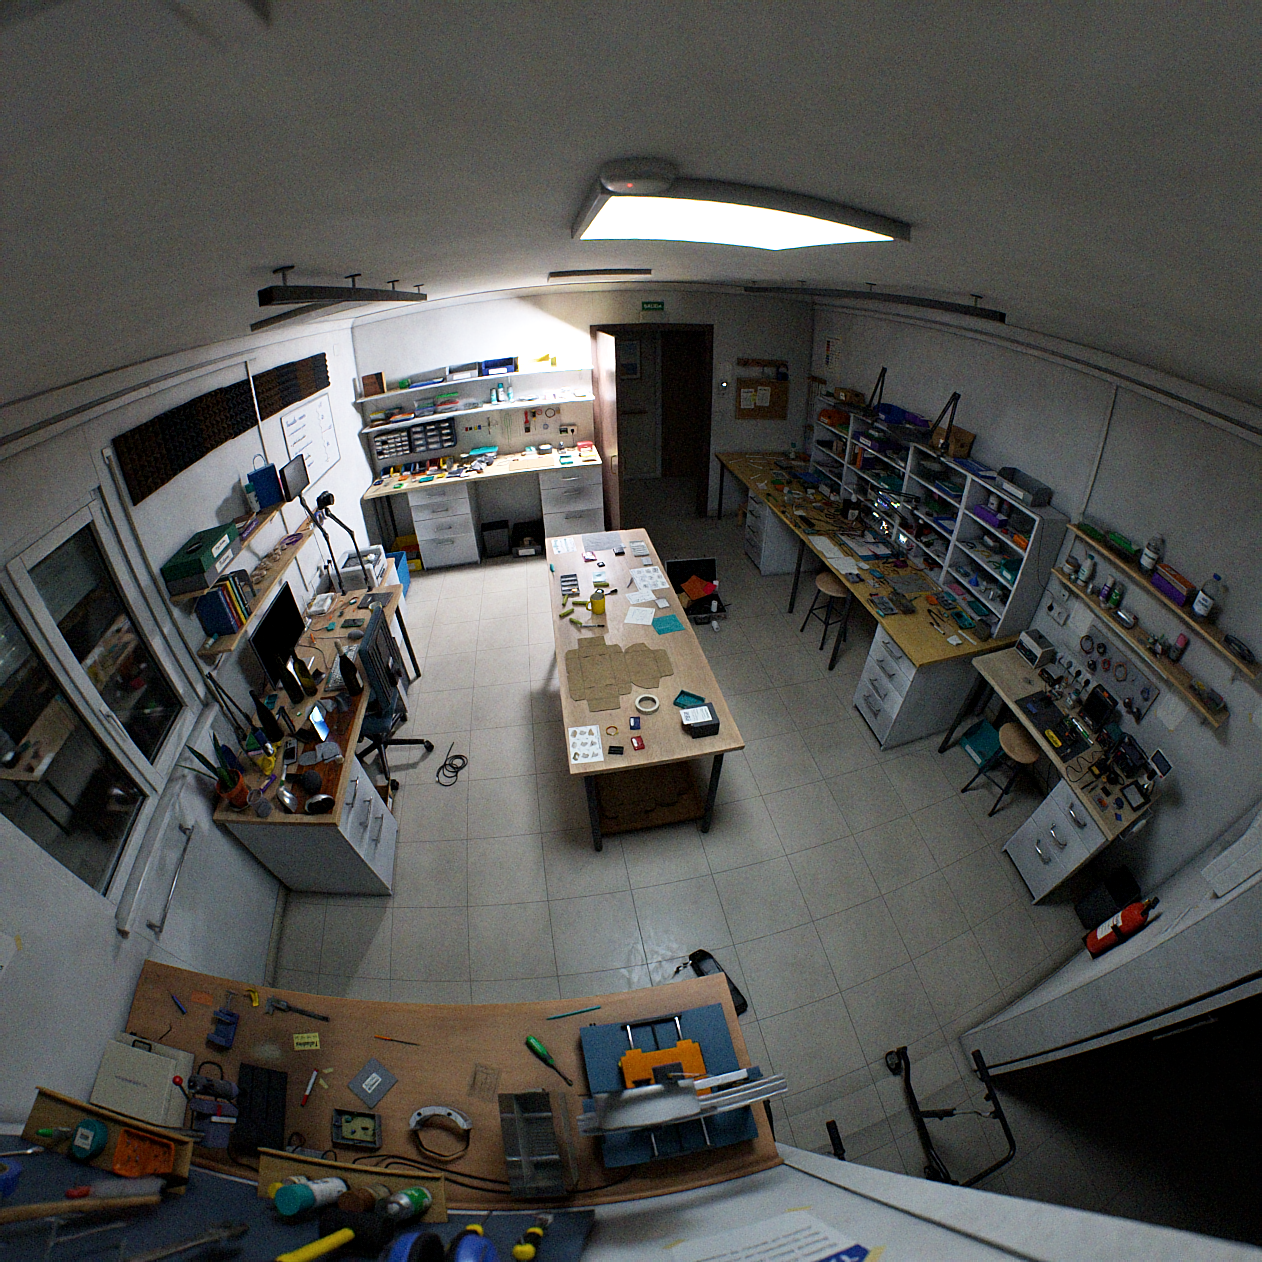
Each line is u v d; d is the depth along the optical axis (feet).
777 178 1.712
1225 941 1.360
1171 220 0.618
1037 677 7.032
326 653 8.159
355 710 7.007
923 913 6.176
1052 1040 2.732
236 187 0.897
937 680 8.143
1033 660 7.204
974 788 8.025
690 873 7.345
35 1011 1.359
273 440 8.067
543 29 0.532
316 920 6.181
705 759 9.283
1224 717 3.394
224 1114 1.617
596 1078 2.719
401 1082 2.628
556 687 10.986
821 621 11.638
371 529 14.327
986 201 1.233
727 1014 3.314
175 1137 1.032
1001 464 8.178
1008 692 6.815
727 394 15.334
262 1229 0.758
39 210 0.410
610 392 12.240
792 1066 4.551
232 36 0.255
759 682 10.953
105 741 3.403
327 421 10.755
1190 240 0.652
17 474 2.165
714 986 3.553
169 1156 0.939
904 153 1.046
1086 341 4.511
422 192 1.695
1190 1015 1.423
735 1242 0.972
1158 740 4.780
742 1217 1.238
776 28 0.501
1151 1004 1.793
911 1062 4.196
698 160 1.560
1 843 1.663
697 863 7.491
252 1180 1.448
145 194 0.637
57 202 0.429
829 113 0.887
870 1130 3.503
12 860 1.721
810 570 14.809
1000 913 5.787
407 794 8.553
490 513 16.492
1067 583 6.373
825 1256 0.686
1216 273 0.731
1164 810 4.461
